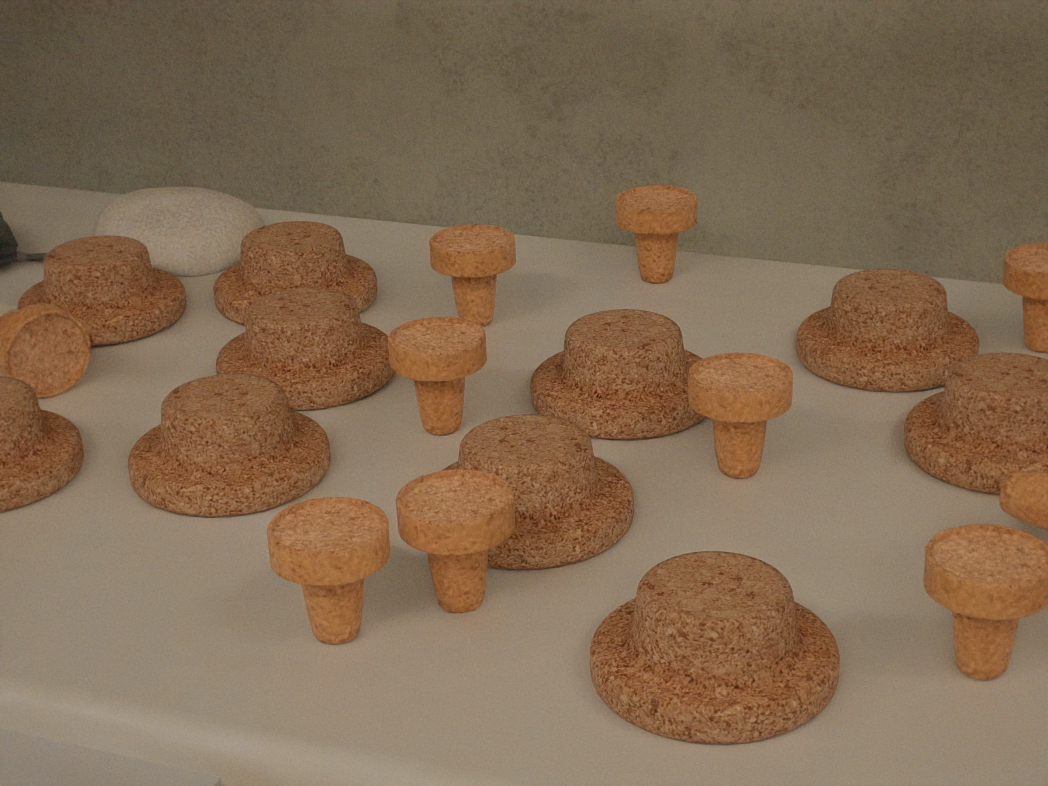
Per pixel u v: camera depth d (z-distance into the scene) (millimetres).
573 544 829
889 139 1210
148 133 1424
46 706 755
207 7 1360
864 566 827
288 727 728
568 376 972
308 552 746
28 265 1219
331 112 1357
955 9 1161
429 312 1120
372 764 707
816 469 914
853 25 1189
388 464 935
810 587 812
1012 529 744
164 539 871
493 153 1321
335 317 1004
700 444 944
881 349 998
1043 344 1029
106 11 1394
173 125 1413
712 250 1288
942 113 1190
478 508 781
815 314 1053
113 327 1080
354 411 994
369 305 1128
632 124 1273
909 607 794
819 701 716
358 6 1314
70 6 1404
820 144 1229
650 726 711
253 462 896
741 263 1179
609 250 1208
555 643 777
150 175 1439
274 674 763
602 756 703
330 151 1371
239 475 891
